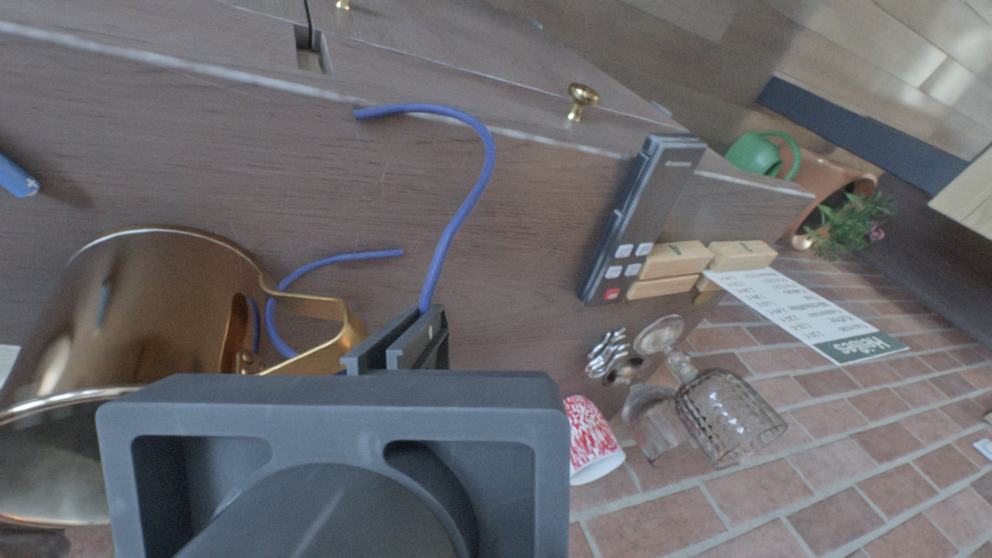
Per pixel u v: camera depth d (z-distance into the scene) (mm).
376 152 250
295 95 215
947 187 1044
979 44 1670
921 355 1392
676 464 699
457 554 89
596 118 443
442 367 176
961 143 2152
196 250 232
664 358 609
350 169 252
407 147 255
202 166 223
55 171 203
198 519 107
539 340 459
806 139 1713
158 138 208
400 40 414
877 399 1081
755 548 630
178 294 205
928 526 789
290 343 335
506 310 401
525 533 102
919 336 1515
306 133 229
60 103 186
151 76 190
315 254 285
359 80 291
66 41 173
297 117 222
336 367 206
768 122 1570
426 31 485
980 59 1737
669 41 1205
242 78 203
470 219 310
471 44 516
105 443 90
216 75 198
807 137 1706
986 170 987
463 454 100
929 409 1137
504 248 342
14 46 169
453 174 278
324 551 65
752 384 944
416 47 414
